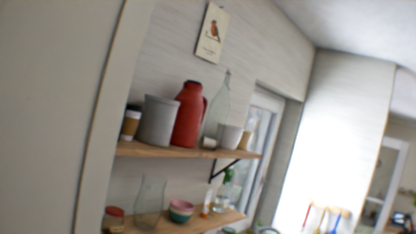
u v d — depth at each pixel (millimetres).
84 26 526
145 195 1235
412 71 2085
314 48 2389
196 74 1323
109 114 610
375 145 2092
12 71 432
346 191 2170
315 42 2298
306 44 2234
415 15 1170
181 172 1390
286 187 2435
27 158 487
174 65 1206
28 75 459
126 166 1122
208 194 1362
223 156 1246
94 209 625
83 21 521
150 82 1128
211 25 1302
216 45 1360
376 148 2085
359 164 2143
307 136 2393
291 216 2379
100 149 610
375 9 1341
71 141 559
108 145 624
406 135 5166
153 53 1106
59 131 534
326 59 2371
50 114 511
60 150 543
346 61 2279
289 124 2465
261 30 1670
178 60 1217
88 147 585
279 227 2420
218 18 1328
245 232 2395
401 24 1366
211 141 1227
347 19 1621
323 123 2334
